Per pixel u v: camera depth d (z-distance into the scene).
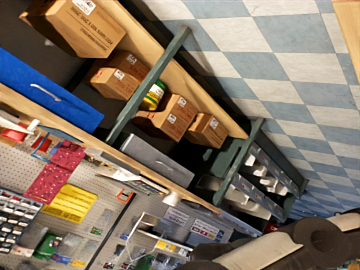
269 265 0.134
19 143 2.095
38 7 1.724
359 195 3.921
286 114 2.653
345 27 0.376
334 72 1.941
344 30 0.381
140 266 2.930
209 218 3.719
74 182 2.425
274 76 2.205
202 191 2.724
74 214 2.469
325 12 1.551
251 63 2.159
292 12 1.624
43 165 2.233
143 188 2.213
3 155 2.040
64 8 1.631
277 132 3.051
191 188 2.781
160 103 2.507
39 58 2.083
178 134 2.538
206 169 2.920
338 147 2.885
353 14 0.355
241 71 2.293
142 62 2.197
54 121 1.506
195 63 2.414
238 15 1.780
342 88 2.060
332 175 3.607
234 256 0.137
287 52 1.924
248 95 2.582
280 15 1.671
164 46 2.347
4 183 2.076
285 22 1.704
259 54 2.037
